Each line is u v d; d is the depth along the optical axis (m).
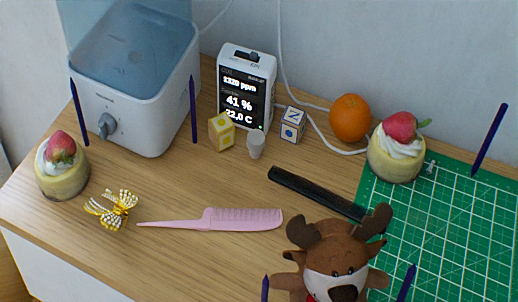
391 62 0.780
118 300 0.735
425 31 0.729
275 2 0.816
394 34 0.753
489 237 0.715
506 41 0.689
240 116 0.819
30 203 0.773
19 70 1.295
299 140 0.813
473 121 0.775
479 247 0.707
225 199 0.764
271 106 0.804
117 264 0.710
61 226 0.748
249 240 0.724
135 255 0.717
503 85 0.724
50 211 0.764
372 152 0.767
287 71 0.883
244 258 0.709
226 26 0.891
